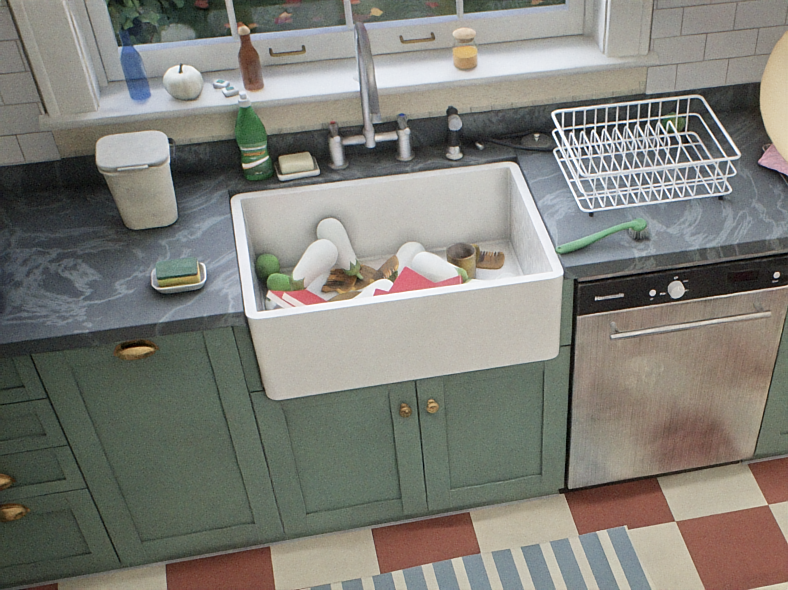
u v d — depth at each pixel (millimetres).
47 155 2805
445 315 2690
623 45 2947
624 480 3501
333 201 2939
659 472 3385
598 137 3066
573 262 2703
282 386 2735
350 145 2969
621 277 2788
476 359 2821
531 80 2978
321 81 2855
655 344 2984
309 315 2594
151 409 2766
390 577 3249
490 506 3429
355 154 2989
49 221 2771
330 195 2924
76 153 2824
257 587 3224
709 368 3102
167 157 2639
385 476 3143
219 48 2834
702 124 3119
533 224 2826
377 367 2762
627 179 2937
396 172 2949
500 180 3014
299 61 2908
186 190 2867
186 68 2767
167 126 2833
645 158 2897
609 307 2844
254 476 3010
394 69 2901
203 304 2576
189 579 3238
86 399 2696
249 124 2786
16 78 2649
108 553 3095
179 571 3256
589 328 2886
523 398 3046
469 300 2673
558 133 3075
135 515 3022
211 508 3072
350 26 2881
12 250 2692
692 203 2872
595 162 2986
